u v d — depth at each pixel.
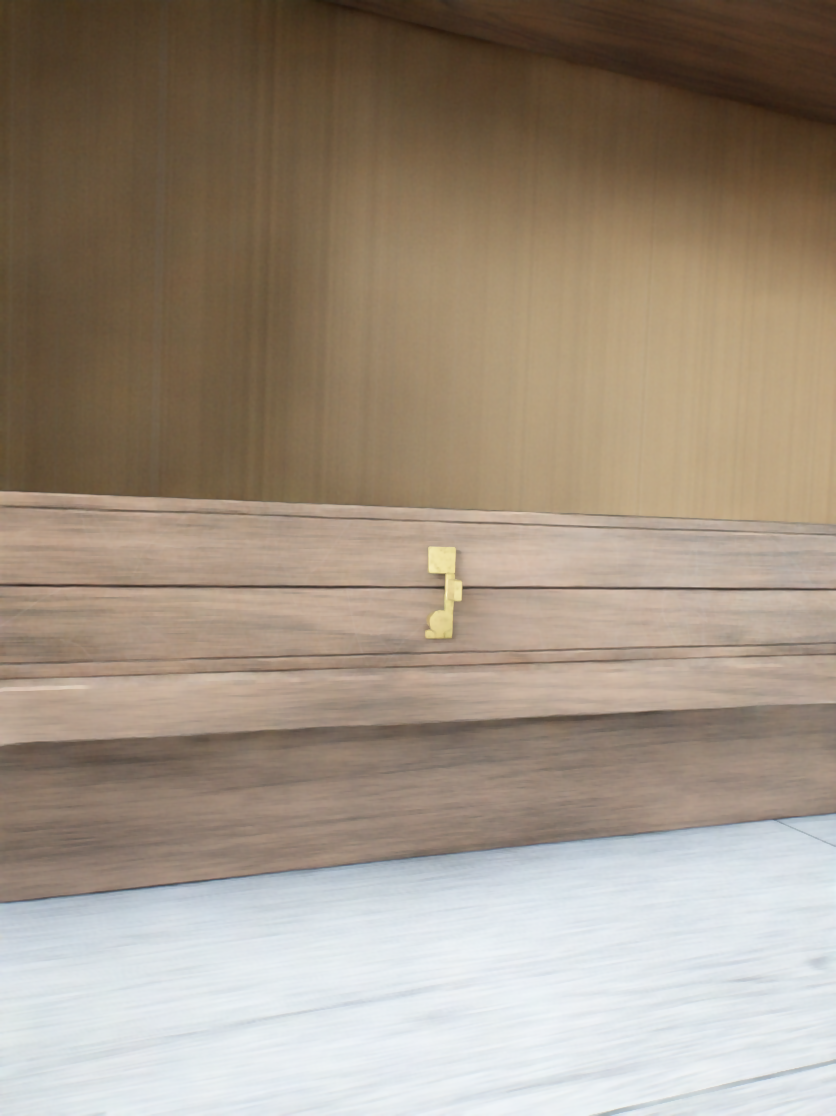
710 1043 0.273
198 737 0.368
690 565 0.411
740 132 0.719
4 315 0.540
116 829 0.359
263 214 0.590
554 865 0.406
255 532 0.336
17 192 0.539
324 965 0.310
